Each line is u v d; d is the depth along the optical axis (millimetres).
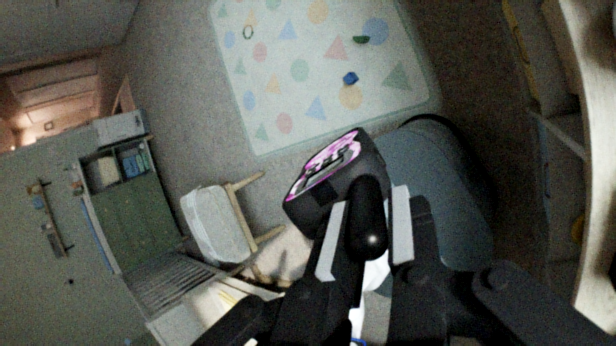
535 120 539
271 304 73
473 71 668
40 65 2756
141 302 1597
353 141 155
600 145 137
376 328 1274
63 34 1697
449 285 52
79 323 1737
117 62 2926
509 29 506
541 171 560
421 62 759
